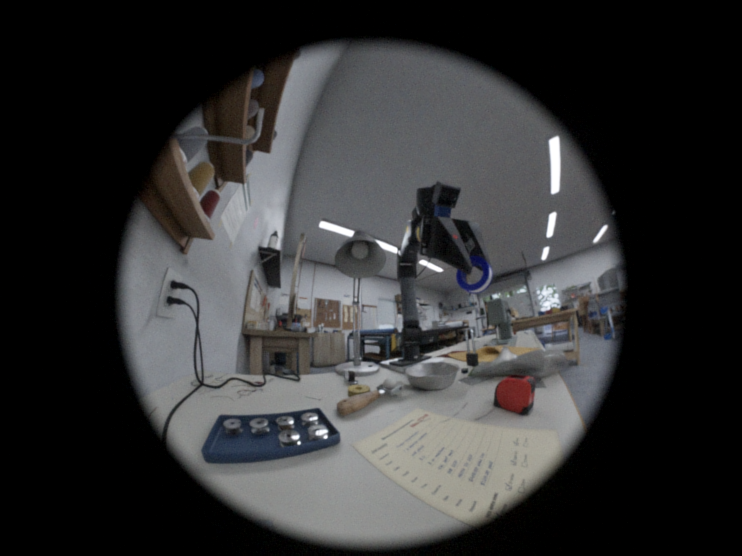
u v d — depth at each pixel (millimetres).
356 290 4672
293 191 1778
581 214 1065
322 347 3352
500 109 473
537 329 3734
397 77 462
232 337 598
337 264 384
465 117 724
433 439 118
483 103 497
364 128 1019
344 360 3578
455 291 7631
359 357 507
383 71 412
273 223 1306
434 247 210
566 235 1876
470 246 189
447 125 877
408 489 55
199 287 283
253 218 671
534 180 1105
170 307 152
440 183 187
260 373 801
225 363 474
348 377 360
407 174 1635
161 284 124
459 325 3501
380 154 1354
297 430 132
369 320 4677
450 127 891
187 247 186
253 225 710
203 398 122
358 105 756
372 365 484
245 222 569
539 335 3378
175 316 174
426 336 2387
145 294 81
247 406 158
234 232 473
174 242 145
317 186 1773
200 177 119
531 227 2131
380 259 405
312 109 657
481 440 91
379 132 1069
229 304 554
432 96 599
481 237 174
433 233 206
